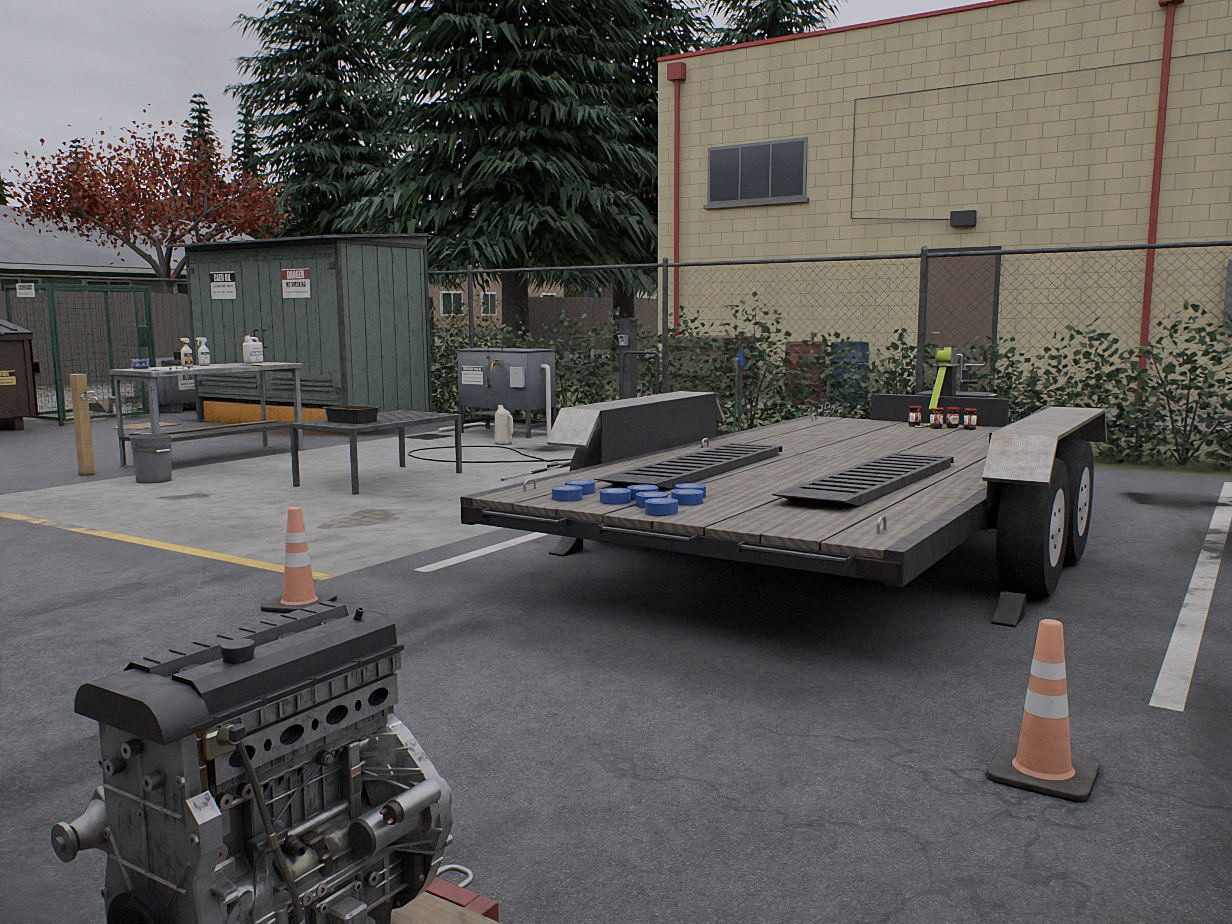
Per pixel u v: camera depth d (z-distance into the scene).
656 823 2.696
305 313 11.434
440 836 1.862
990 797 2.834
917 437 6.746
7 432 11.716
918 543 3.721
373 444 10.446
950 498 4.591
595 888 2.397
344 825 1.797
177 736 1.490
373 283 11.512
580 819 2.719
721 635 4.241
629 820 2.712
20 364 11.839
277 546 5.914
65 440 10.948
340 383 11.278
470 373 11.195
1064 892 2.379
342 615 1.925
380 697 1.856
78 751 3.179
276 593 4.929
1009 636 4.213
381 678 1.845
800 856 2.532
